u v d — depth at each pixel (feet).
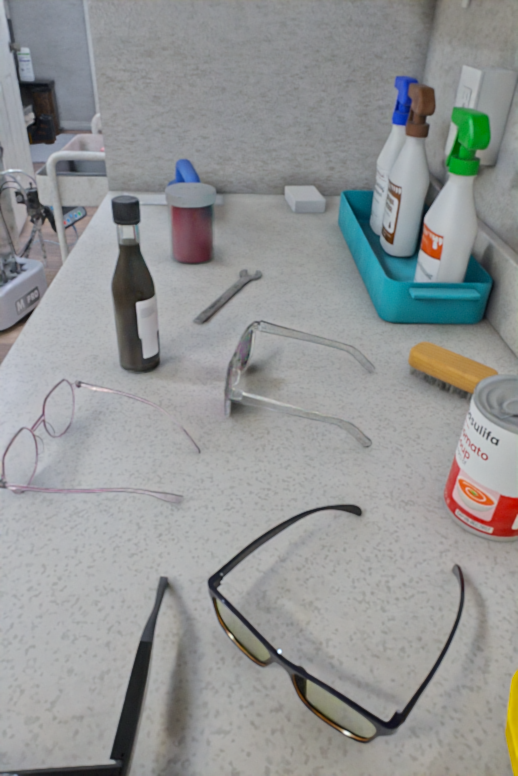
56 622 1.255
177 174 3.549
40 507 1.528
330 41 3.433
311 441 1.789
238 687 1.151
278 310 2.512
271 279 2.778
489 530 1.468
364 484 1.640
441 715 1.118
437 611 1.308
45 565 1.377
